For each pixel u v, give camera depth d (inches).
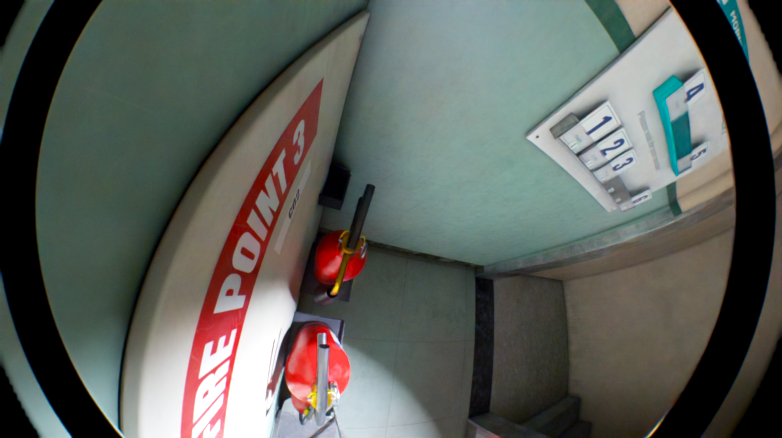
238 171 2.63
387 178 22.86
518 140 14.77
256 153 3.07
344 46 6.16
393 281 46.89
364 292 43.20
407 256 51.25
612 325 46.43
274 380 12.64
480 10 7.41
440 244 41.48
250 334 4.90
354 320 39.63
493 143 15.70
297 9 2.80
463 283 54.10
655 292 34.82
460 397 38.52
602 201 18.39
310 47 4.38
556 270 57.88
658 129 8.15
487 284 57.19
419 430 31.81
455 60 10.32
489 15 7.52
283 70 3.60
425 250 46.86
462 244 39.86
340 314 39.15
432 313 46.76
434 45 9.74
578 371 50.45
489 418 34.78
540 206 22.94
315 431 23.89
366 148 18.85
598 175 13.76
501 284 59.54
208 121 2.05
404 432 30.77
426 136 16.45
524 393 44.15
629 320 40.77
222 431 2.47
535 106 11.64
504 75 10.38
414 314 45.03
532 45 8.20
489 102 12.41
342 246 11.99
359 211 12.24
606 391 35.50
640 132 9.29
